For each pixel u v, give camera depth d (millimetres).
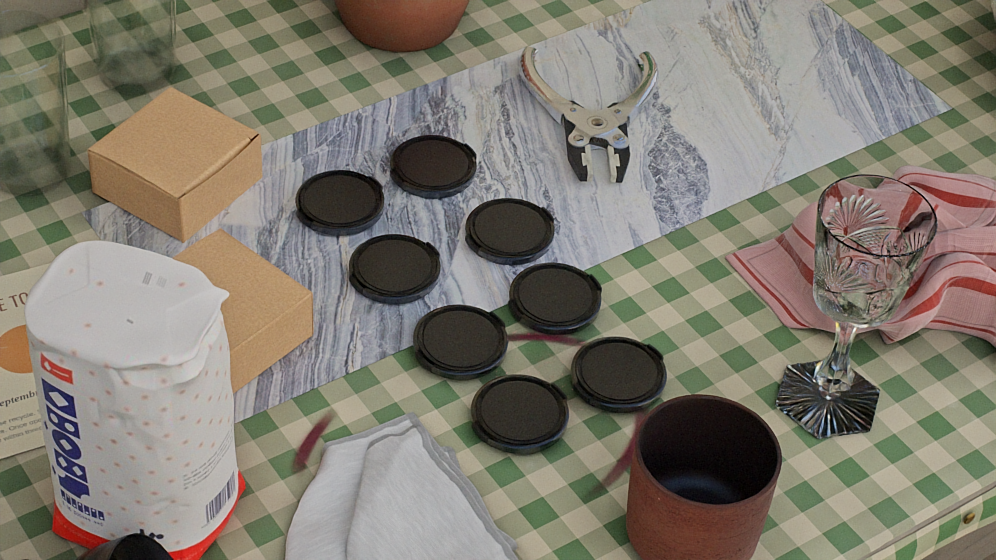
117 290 992
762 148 1366
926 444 1178
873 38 1465
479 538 1093
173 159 1261
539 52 1429
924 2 1501
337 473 1126
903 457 1170
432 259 1255
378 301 1233
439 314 1221
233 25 1432
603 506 1130
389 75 1401
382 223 1289
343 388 1184
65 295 987
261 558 1090
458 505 1107
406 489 1112
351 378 1190
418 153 1329
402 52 1420
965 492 1153
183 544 1065
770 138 1374
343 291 1242
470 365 1192
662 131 1373
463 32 1442
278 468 1136
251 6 1449
